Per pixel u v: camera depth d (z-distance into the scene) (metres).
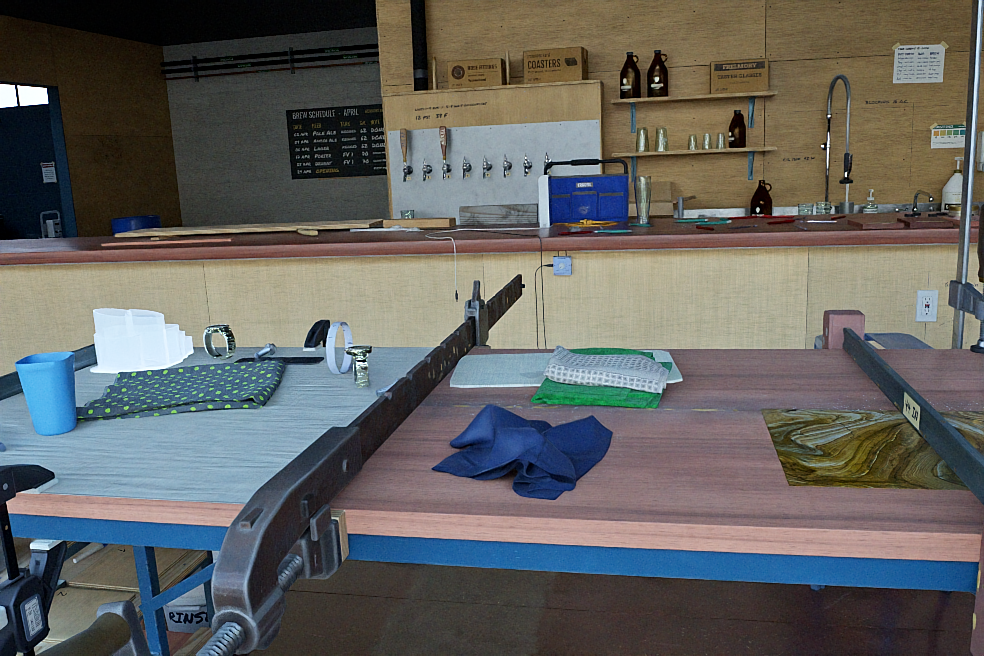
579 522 0.760
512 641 2.442
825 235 2.908
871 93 4.946
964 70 4.816
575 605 2.622
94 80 9.940
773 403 1.070
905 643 2.323
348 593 2.760
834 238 2.904
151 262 3.595
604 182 3.626
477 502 0.808
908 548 0.703
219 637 0.624
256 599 0.652
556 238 3.104
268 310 3.528
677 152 4.998
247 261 3.500
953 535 0.693
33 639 0.863
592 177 3.630
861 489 0.792
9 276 3.760
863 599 2.563
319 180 11.270
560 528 0.765
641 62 5.178
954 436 0.821
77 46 9.635
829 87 4.873
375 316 3.435
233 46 11.119
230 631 0.634
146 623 1.685
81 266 3.671
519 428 0.882
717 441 0.943
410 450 0.962
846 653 2.294
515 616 2.575
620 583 2.742
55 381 1.049
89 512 0.871
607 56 5.212
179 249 3.432
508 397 1.155
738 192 5.224
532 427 0.926
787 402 1.071
